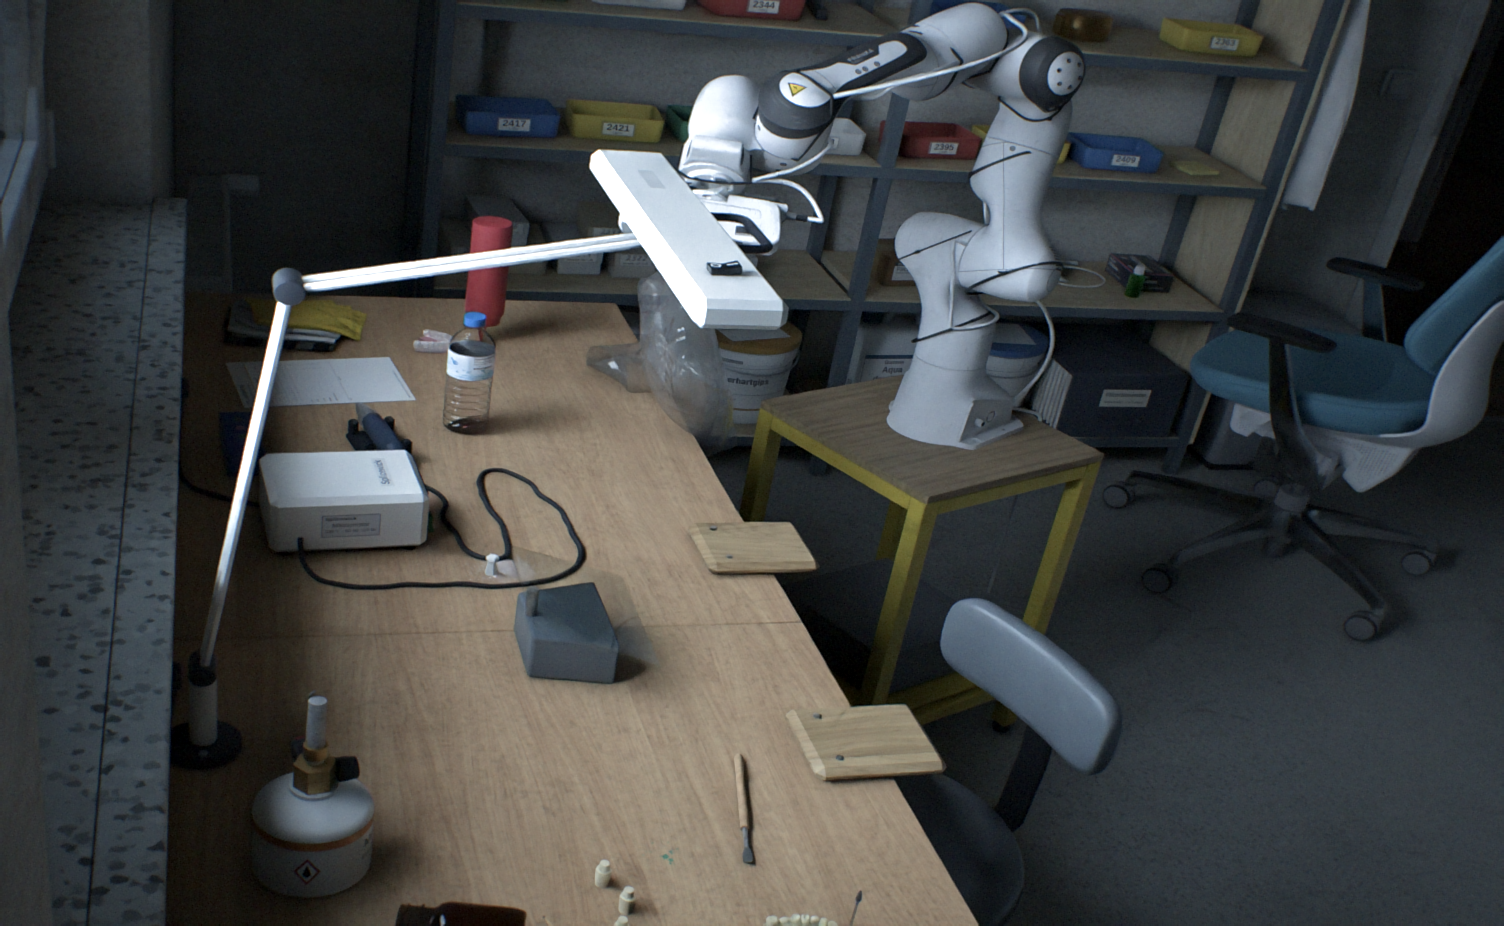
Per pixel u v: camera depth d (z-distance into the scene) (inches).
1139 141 147.46
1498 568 151.30
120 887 38.04
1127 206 159.20
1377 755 119.95
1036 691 71.16
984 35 89.69
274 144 135.50
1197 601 137.94
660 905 53.09
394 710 60.81
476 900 52.19
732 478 147.70
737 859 55.66
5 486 22.58
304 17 130.51
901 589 99.49
